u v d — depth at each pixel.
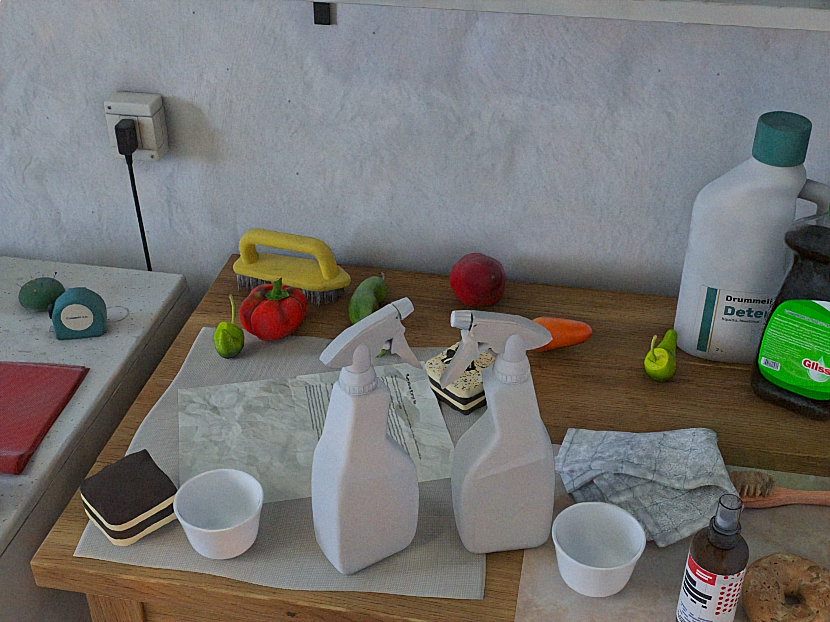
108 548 1.046
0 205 1.567
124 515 1.024
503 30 1.282
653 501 1.070
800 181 1.171
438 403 1.234
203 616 1.085
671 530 1.040
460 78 1.325
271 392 1.251
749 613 0.961
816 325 1.149
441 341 1.338
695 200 1.234
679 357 1.308
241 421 1.207
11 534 1.094
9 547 1.092
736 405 1.230
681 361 1.302
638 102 1.301
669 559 1.032
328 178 1.439
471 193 1.411
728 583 0.896
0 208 1.570
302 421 1.207
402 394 1.247
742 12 1.000
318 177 1.441
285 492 1.111
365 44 1.324
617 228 1.399
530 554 1.038
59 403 1.244
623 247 1.413
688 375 1.278
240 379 1.273
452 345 1.262
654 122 1.311
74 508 1.094
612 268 1.434
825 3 0.997
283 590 1.003
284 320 1.309
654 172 1.347
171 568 1.025
